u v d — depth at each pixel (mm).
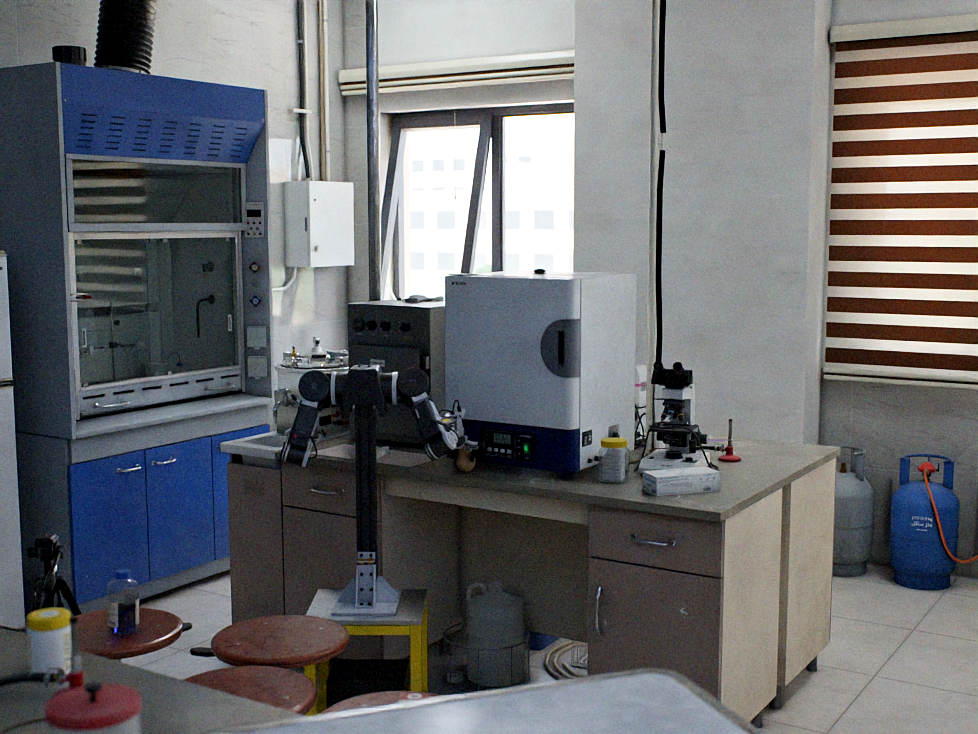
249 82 6727
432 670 4522
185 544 5462
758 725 3998
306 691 2851
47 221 4801
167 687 2164
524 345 3918
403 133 7337
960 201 5478
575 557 4374
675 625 3614
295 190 6971
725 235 5905
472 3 6854
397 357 4444
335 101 7360
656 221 4219
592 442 3983
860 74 5663
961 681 4402
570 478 3914
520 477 3945
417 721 1652
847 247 5777
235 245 5714
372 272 4790
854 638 4861
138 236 5210
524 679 4432
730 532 3553
